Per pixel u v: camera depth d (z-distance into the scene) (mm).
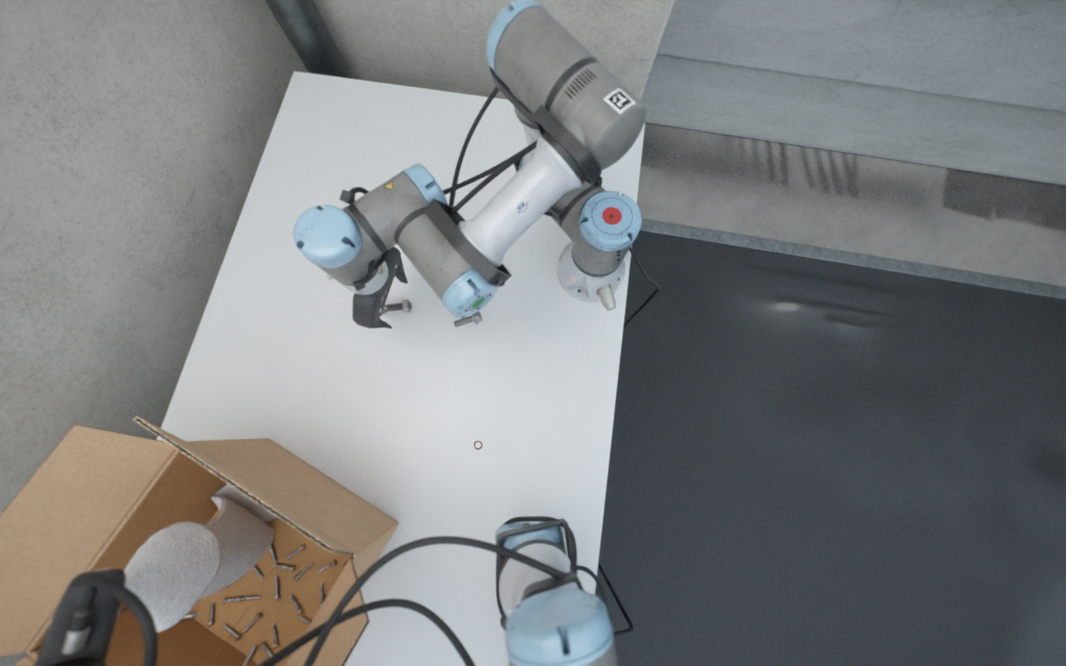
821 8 1138
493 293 443
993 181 1613
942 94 1337
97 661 282
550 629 256
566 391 715
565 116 370
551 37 368
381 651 619
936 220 1571
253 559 571
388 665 614
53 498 441
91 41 606
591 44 869
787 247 1545
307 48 880
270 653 606
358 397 713
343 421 703
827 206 1587
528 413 706
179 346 843
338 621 327
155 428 440
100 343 691
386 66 1025
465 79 1020
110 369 715
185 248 818
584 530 660
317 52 894
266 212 803
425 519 664
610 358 730
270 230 793
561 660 246
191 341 870
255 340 739
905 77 1282
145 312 760
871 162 1635
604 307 712
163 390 825
